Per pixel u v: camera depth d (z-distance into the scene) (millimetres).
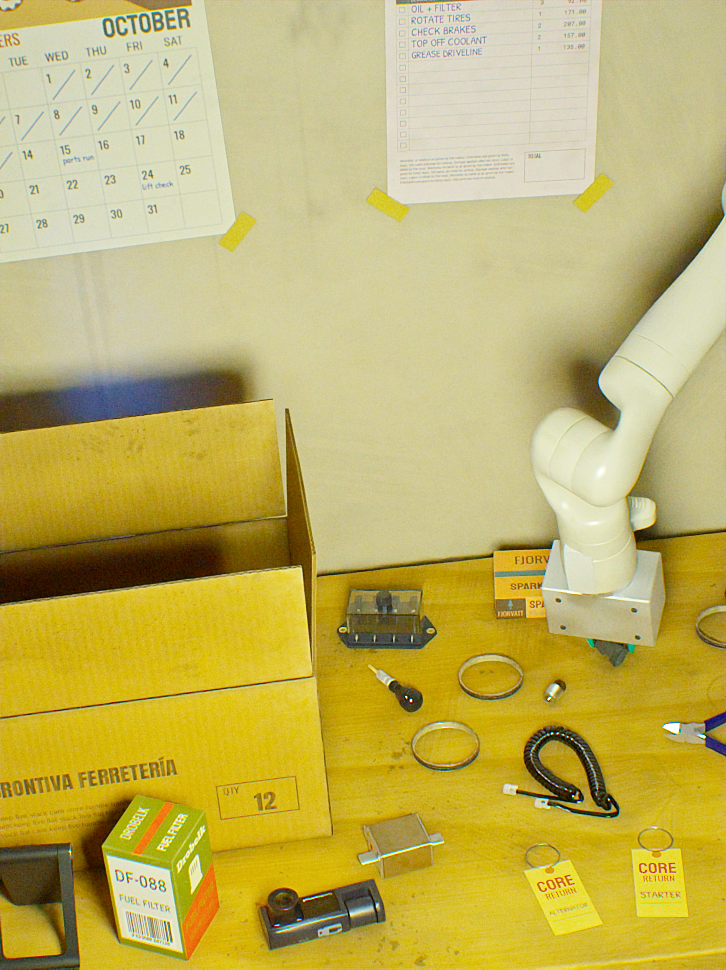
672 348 1871
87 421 1994
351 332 2179
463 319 2180
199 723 1850
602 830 1914
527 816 1939
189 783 1885
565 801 1950
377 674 2129
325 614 2238
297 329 2172
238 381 2201
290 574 1757
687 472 2303
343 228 2114
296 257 2128
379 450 2259
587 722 2048
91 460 2009
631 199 2120
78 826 1898
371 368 2204
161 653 1796
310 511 2295
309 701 1849
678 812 1926
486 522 2320
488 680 2117
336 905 1825
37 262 2110
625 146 2088
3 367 2172
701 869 1860
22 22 1974
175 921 1794
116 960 1825
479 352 2203
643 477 2303
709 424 2272
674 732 2019
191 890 1802
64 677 1801
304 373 2201
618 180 2107
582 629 2070
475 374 2217
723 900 1825
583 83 2048
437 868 1890
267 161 2069
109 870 1793
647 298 2182
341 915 1817
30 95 2014
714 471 2305
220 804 1903
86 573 2071
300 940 1818
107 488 2026
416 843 1879
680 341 1872
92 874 1922
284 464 2260
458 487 2292
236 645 1801
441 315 2176
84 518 2038
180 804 1897
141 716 1838
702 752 1995
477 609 2223
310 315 2165
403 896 1863
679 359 1873
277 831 1927
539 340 2200
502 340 2197
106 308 2143
